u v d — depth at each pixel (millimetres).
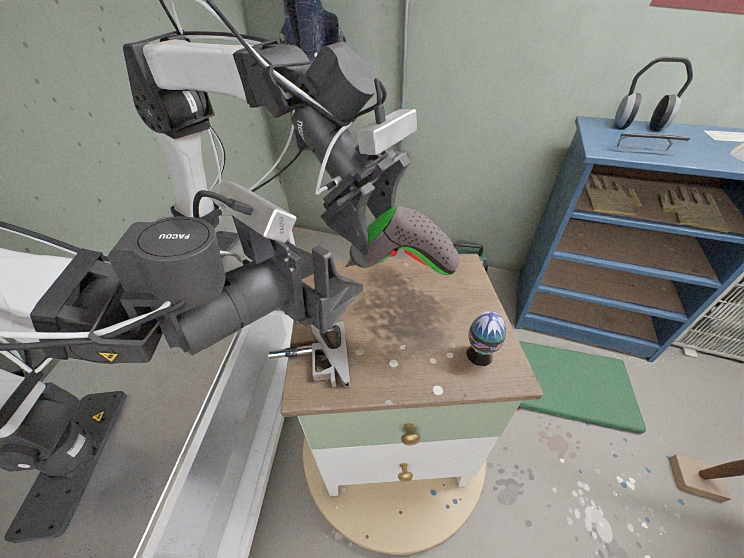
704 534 896
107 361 285
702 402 1160
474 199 1509
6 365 869
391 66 1277
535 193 1394
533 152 1295
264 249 316
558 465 1029
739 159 849
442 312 656
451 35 1148
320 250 320
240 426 828
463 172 1446
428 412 569
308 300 365
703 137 958
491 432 643
